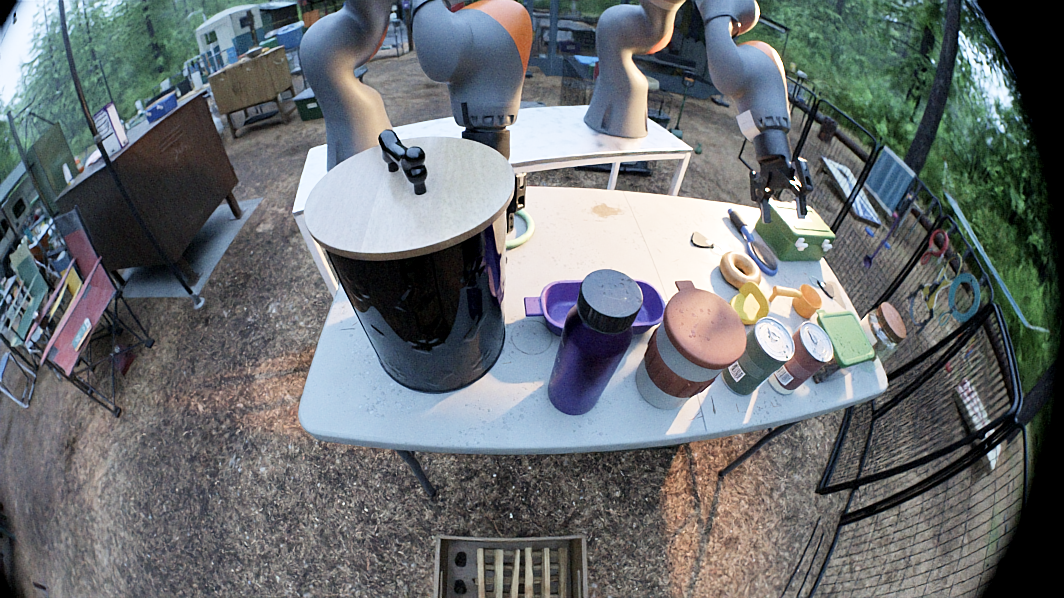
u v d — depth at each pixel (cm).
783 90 40.2
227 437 109.5
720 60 43.5
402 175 33.9
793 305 57.1
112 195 101.8
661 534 91.2
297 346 138.9
